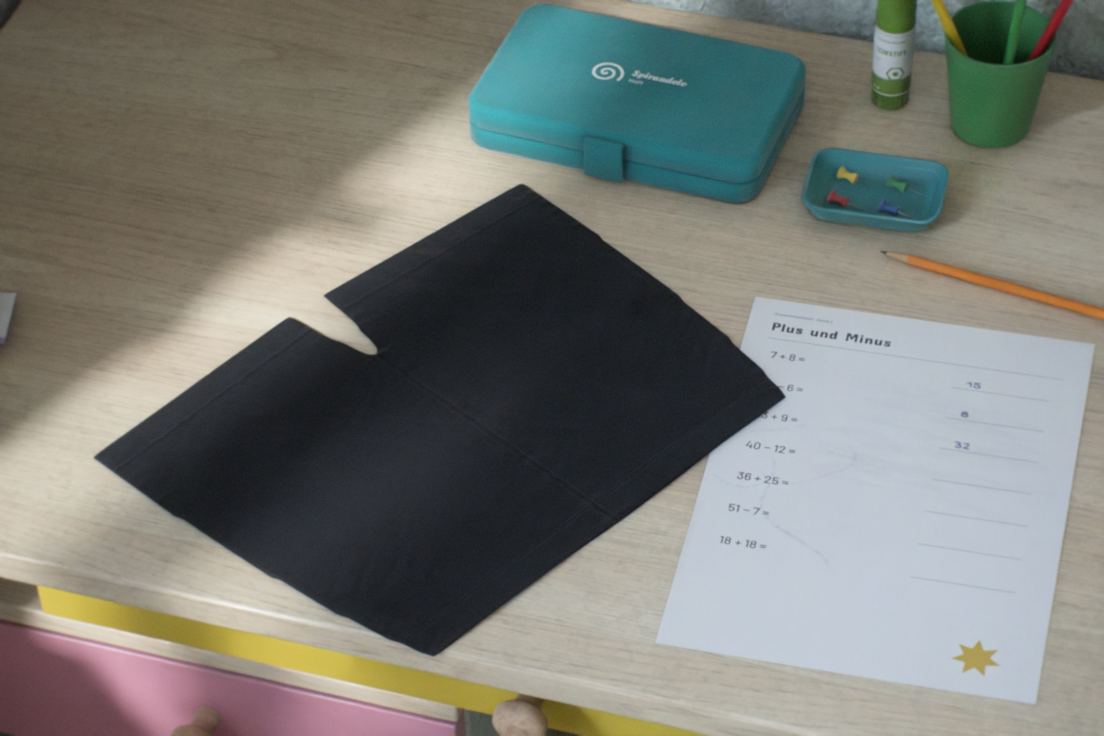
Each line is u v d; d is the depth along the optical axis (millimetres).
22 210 1925
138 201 1929
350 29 2058
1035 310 1837
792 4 2059
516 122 1930
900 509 1716
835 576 1680
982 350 1811
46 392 1802
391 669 1731
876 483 1732
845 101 1990
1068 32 2005
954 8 2019
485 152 1959
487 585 1677
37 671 1919
